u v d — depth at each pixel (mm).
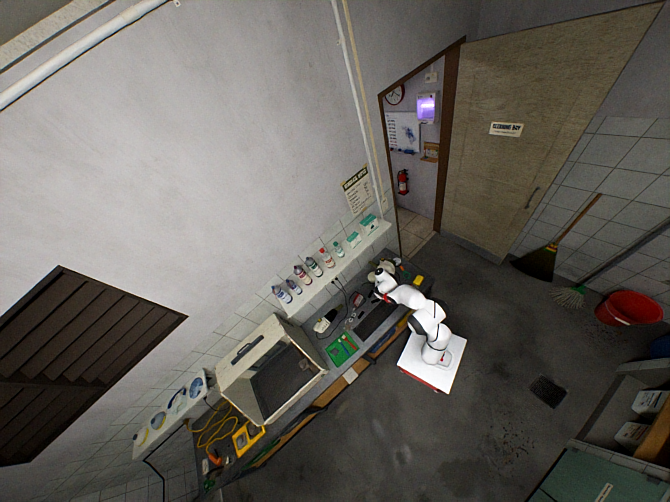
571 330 1544
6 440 799
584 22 716
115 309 845
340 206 1286
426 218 2884
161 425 1174
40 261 576
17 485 919
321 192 1138
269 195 963
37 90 414
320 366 1335
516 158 1285
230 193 848
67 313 725
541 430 1307
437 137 1871
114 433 1153
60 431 917
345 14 700
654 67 752
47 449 925
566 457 1115
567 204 1381
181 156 671
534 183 1294
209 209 830
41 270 589
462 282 2167
